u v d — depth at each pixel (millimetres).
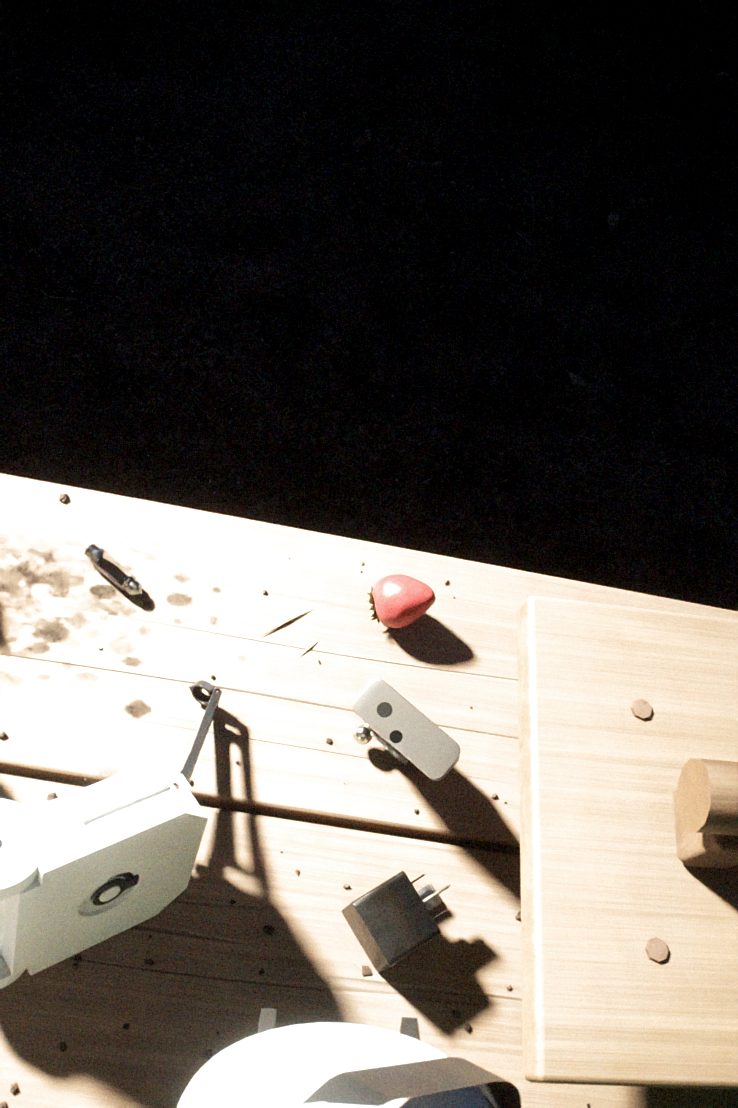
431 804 443
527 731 394
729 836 350
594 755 390
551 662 403
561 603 415
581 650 408
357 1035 233
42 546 460
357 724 452
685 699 407
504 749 459
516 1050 407
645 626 418
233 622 462
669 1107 408
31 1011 382
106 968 393
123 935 399
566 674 402
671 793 389
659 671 410
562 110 1822
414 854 433
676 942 366
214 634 458
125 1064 380
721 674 415
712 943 368
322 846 427
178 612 459
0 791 413
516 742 462
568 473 1483
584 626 413
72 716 431
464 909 427
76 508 471
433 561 493
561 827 376
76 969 390
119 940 398
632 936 364
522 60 1862
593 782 385
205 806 442
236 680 451
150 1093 377
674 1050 350
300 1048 227
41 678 435
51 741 425
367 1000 405
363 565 485
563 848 373
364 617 474
